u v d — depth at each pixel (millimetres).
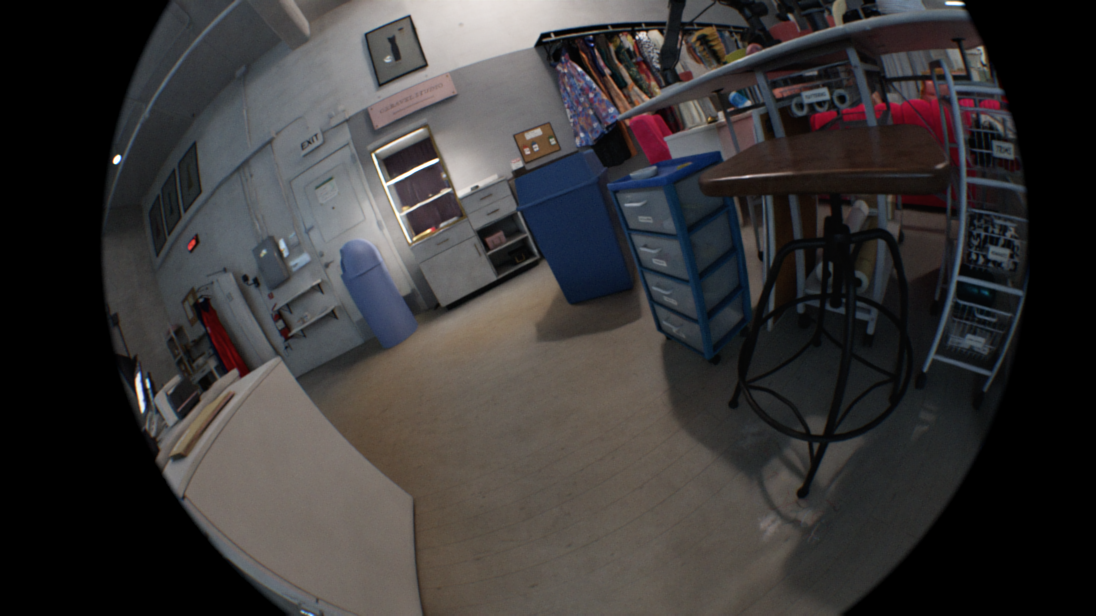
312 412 514
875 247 603
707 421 692
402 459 906
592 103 2711
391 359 2008
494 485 719
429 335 2225
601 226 1573
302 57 1965
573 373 1185
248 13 888
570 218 1597
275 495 193
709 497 460
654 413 816
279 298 2243
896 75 2752
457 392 1324
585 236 1617
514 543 487
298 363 2362
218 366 1695
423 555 435
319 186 2360
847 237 347
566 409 990
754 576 190
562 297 1978
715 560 284
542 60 3080
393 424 1171
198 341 1489
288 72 1924
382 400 1432
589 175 1484
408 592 250
